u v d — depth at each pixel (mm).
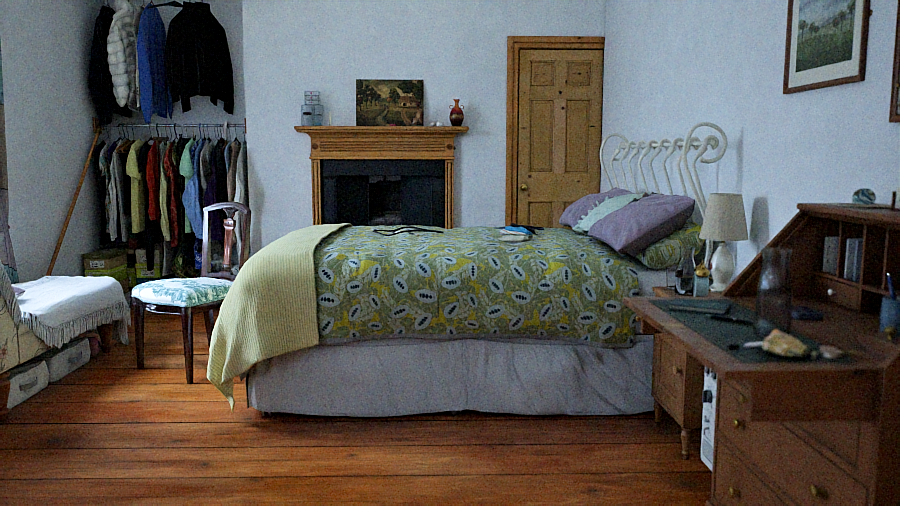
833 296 2081
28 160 4696
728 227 2932
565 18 5592
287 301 3152
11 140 4503
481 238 3679
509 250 3420
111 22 5544
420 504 2476
